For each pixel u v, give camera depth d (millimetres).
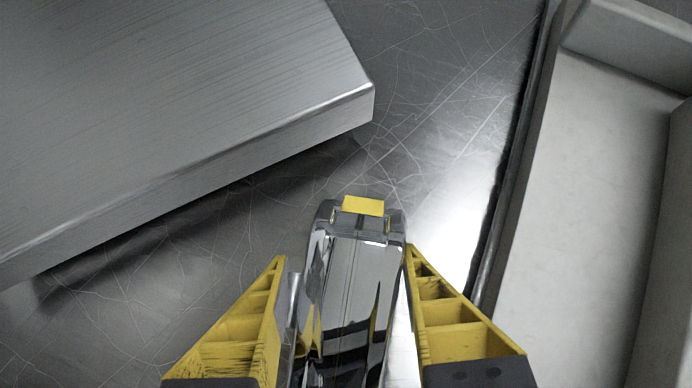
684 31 222
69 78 242
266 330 166
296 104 236
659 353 197
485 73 321
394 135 308
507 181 277
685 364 178
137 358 271
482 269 264
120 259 287
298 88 239
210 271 285
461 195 298
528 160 261
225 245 289
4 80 243
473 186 299
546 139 254
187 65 243
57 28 251
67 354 271
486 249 269
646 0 314
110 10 253
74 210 222
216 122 234
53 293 281
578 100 260
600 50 257
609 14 230
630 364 218
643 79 265
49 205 223
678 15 311
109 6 254
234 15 251
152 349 273
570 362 222
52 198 224
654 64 249
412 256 203
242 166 254
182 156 229
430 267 189
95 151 230
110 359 271
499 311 230
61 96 239
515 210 254
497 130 309
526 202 244
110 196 224
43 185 226
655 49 238
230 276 284
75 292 281
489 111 313
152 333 275
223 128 233
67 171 227
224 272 285
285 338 275
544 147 253
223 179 257
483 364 140
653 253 233
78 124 234
